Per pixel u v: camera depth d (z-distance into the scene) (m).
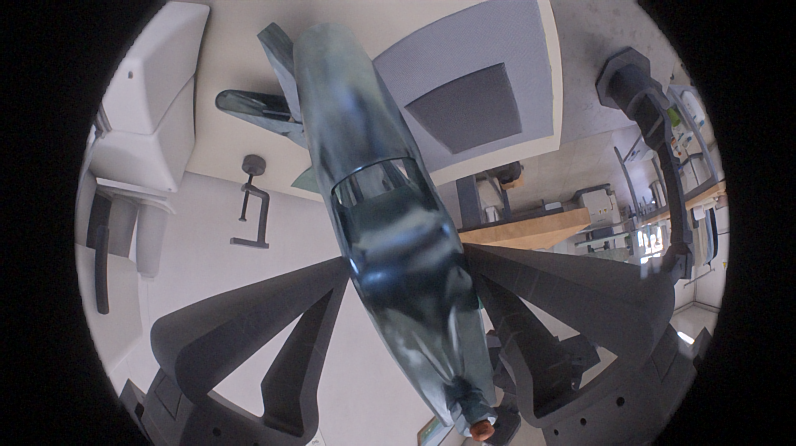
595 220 1.942
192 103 0.079
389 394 0.549
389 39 0.105
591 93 0.196
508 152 0.281
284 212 0.419
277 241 0.394
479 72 0.135
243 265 0.315
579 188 2.051
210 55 0.052
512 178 1.175
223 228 0.287
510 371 0.099
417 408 0.643
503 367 0.150
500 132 0.229
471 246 0.071
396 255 0.057
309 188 0.377
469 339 0.063
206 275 0.238
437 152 0.290
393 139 0.053
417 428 0.605
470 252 0.072
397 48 0.114
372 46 0.111
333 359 0.434
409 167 0.082
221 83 0.090
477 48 0.108
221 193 0.287
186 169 0.185
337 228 0.057
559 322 2.457
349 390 0.436
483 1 0.058
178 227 0.194
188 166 0.181
